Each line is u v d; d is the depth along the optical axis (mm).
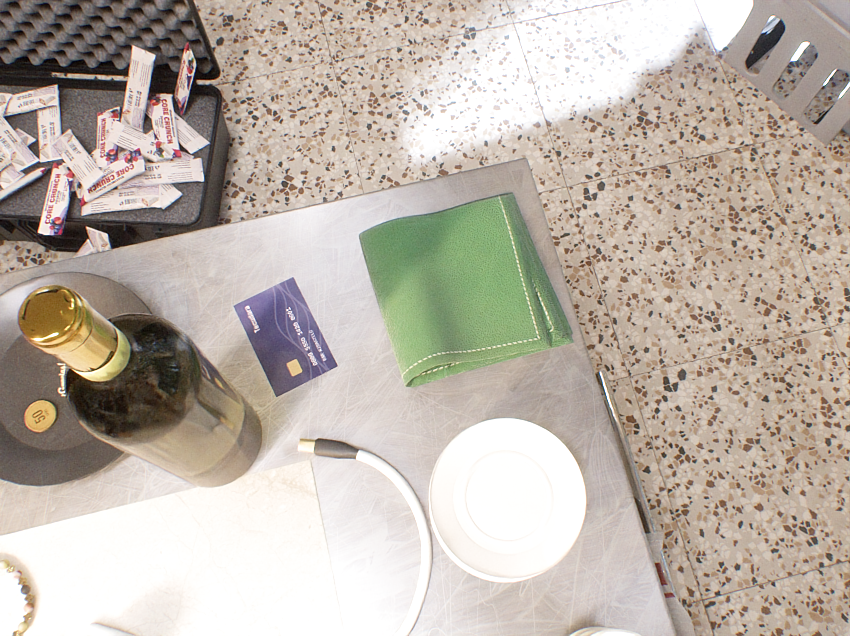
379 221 708
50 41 1512
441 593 612
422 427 651
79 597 608
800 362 1562
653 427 1521
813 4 1512
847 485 1489
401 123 1724
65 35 1490
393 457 643
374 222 707
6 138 1517
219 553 619
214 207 1602
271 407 656
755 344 1573
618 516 630
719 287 1610
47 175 1538
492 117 1729
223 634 601
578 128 1721
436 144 1708
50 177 1537
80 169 1486
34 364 662
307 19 1806
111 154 1499
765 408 1533
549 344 666
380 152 1702
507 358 668
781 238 1643
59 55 1558
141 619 604
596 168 1692
